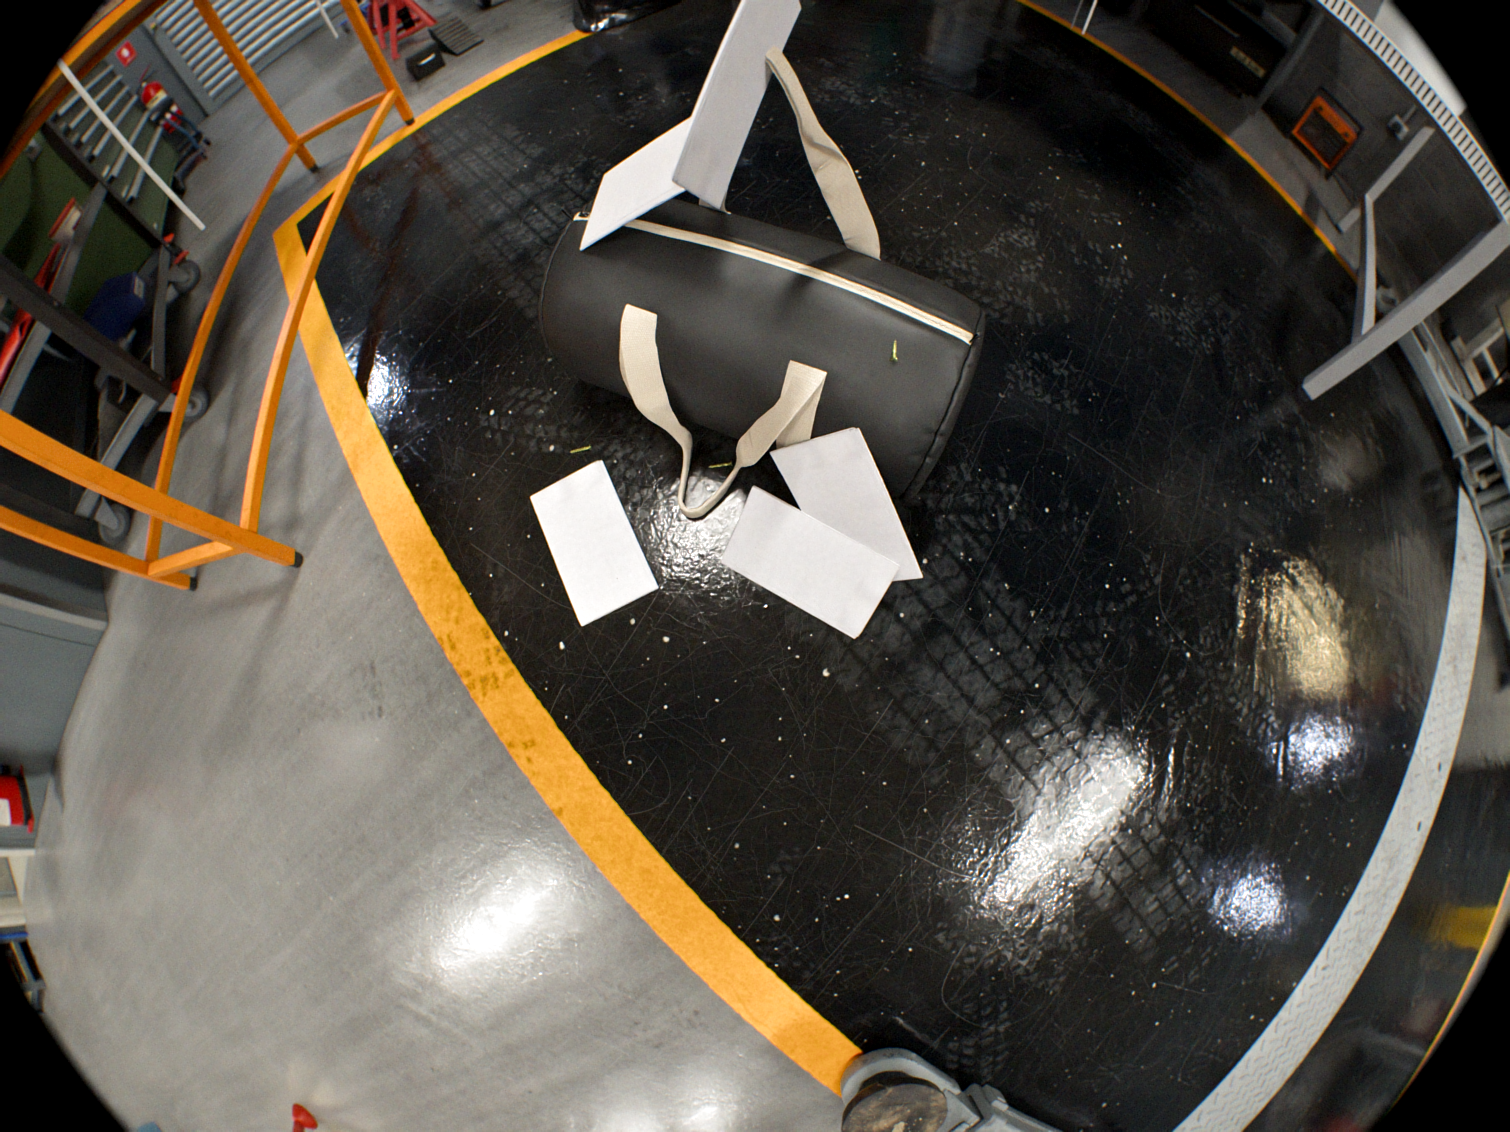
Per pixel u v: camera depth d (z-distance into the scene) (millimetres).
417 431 743
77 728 615
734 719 638
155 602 690
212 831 586
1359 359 552
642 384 572
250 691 649
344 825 603
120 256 685
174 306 906
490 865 596
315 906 567
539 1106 496
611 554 684
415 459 731
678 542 691
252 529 586
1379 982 381
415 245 847
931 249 799
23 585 417
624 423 732
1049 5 1162
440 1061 509
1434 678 568
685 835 606
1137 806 588
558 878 593
